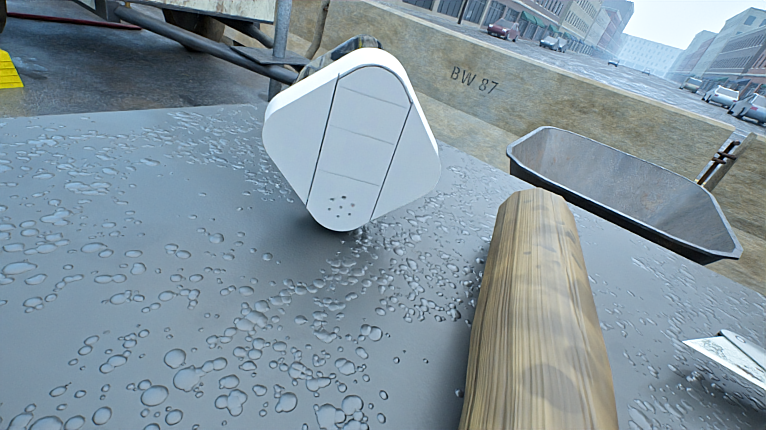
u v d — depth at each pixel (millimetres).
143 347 85
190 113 192
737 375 139
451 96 2880
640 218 1544
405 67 3025
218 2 2237
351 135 120
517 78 2615
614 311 151
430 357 104
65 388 74
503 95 2685
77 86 2091
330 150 122
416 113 118
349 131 119
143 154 149
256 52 1852
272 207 143
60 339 82
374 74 111
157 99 2247
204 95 2512
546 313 83
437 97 2940
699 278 200
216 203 135
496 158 2699
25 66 2111
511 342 78
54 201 115
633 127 2346
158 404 76
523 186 244
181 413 76
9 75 1872
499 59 2649
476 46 2709
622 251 201
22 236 101
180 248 112
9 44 2294
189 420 75
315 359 93
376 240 144
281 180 162
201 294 100
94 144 145
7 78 1869
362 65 109
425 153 125
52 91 1965
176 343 87
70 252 101
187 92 2470
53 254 99
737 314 179
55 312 86
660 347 140
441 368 102
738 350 130
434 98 2954
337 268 124
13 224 103
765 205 2139
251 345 92
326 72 121
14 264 94
